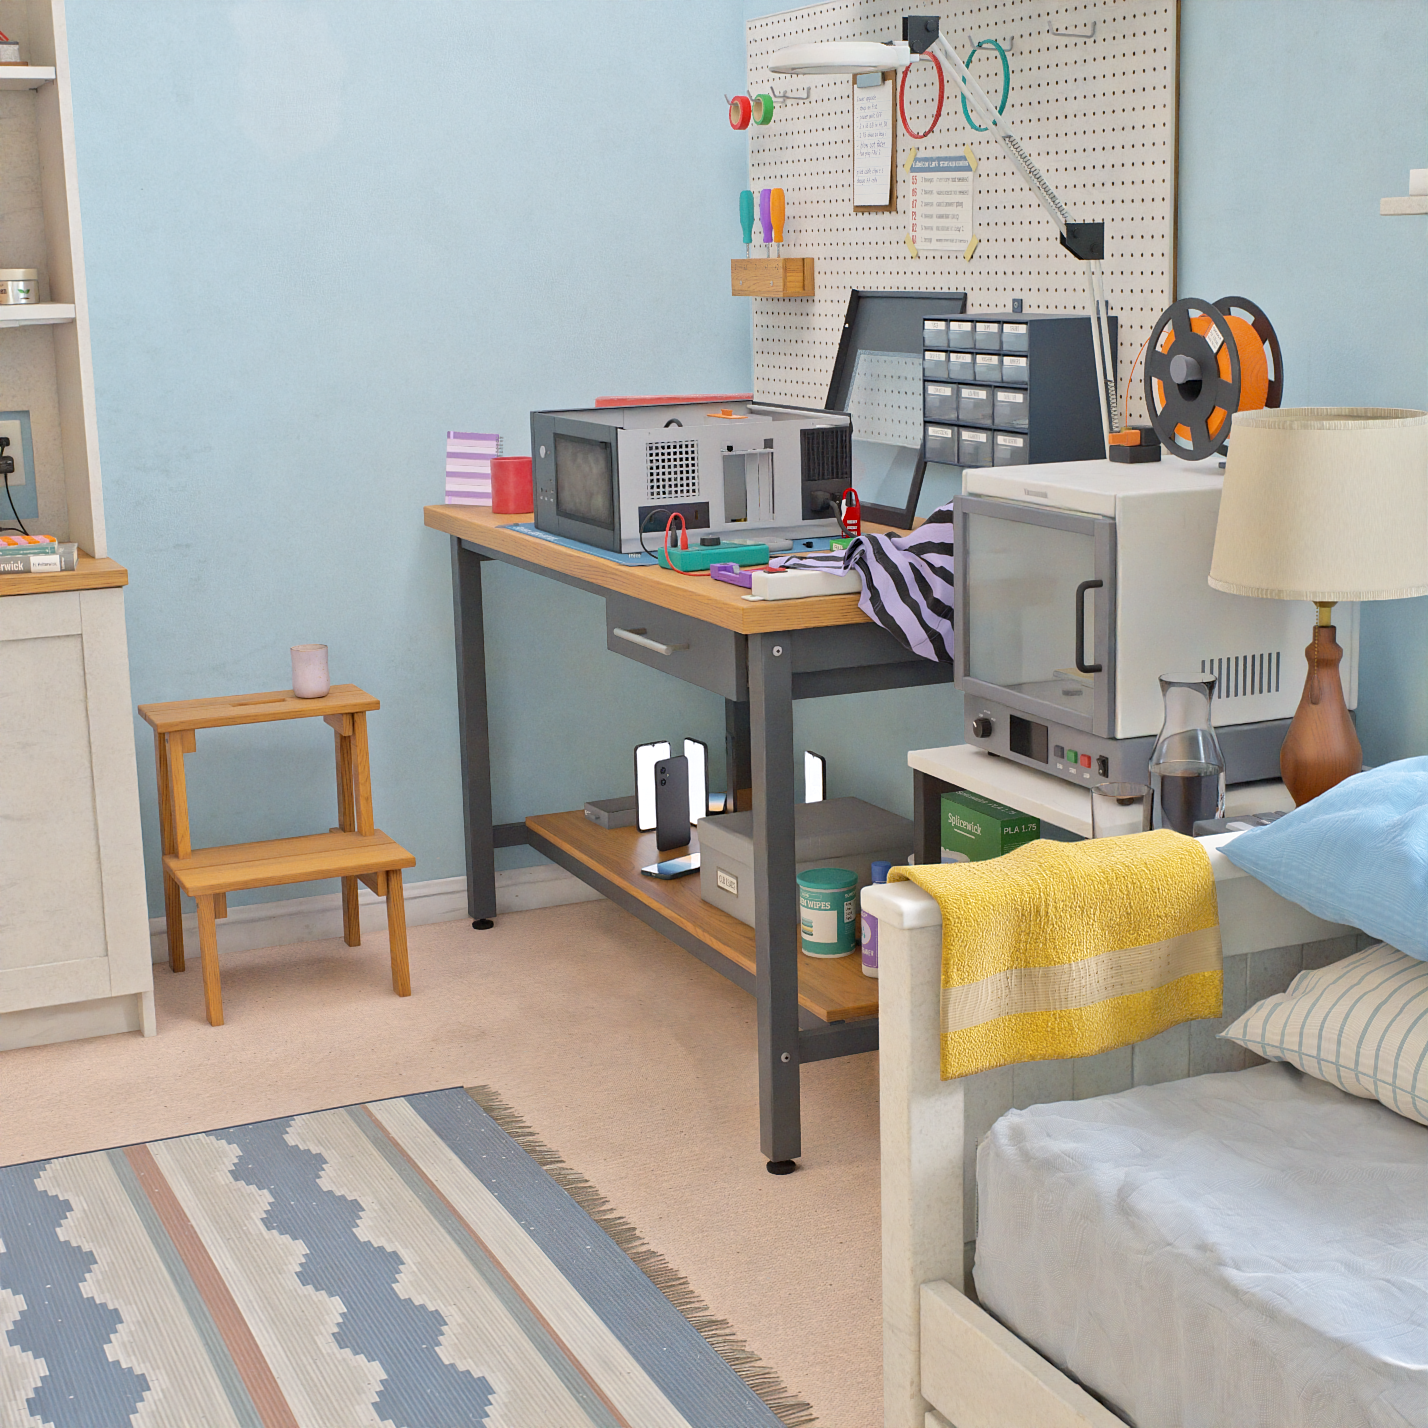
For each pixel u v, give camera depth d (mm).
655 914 3896
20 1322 2862
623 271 4477
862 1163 3299
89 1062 3799
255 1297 2913
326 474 4312
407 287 4313
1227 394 2784
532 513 4187
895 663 3245
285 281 4220
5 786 3739
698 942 3731
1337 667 2602
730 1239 3059
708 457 3615
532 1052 3791
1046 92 3489
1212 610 2741
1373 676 2973
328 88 4192
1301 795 2618
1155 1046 2086
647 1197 3201
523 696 4545
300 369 4259
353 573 4365
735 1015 3946
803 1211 3141
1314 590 2475
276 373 4242
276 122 4165
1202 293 3223
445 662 4468
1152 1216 1748
